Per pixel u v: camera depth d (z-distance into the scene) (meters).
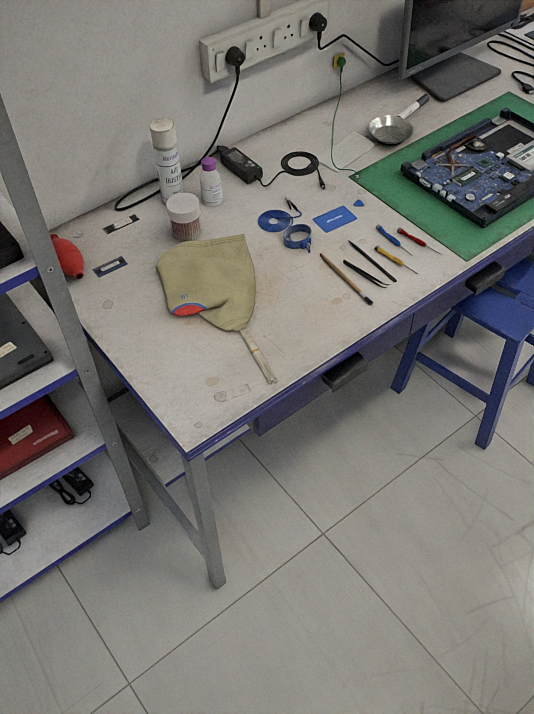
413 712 1.593
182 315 1.333
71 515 1.784
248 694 1.623
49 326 1.388
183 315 1.334
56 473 1.487
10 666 1.672
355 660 1.666
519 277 1.836
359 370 1.406
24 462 1.488
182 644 1.696
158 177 1.505
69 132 1.393
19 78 1.261
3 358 1.308
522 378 2.176
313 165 1.626
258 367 1.264
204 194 1.523
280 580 1.790
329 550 1.838
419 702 1.606
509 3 1.791
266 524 1.887
